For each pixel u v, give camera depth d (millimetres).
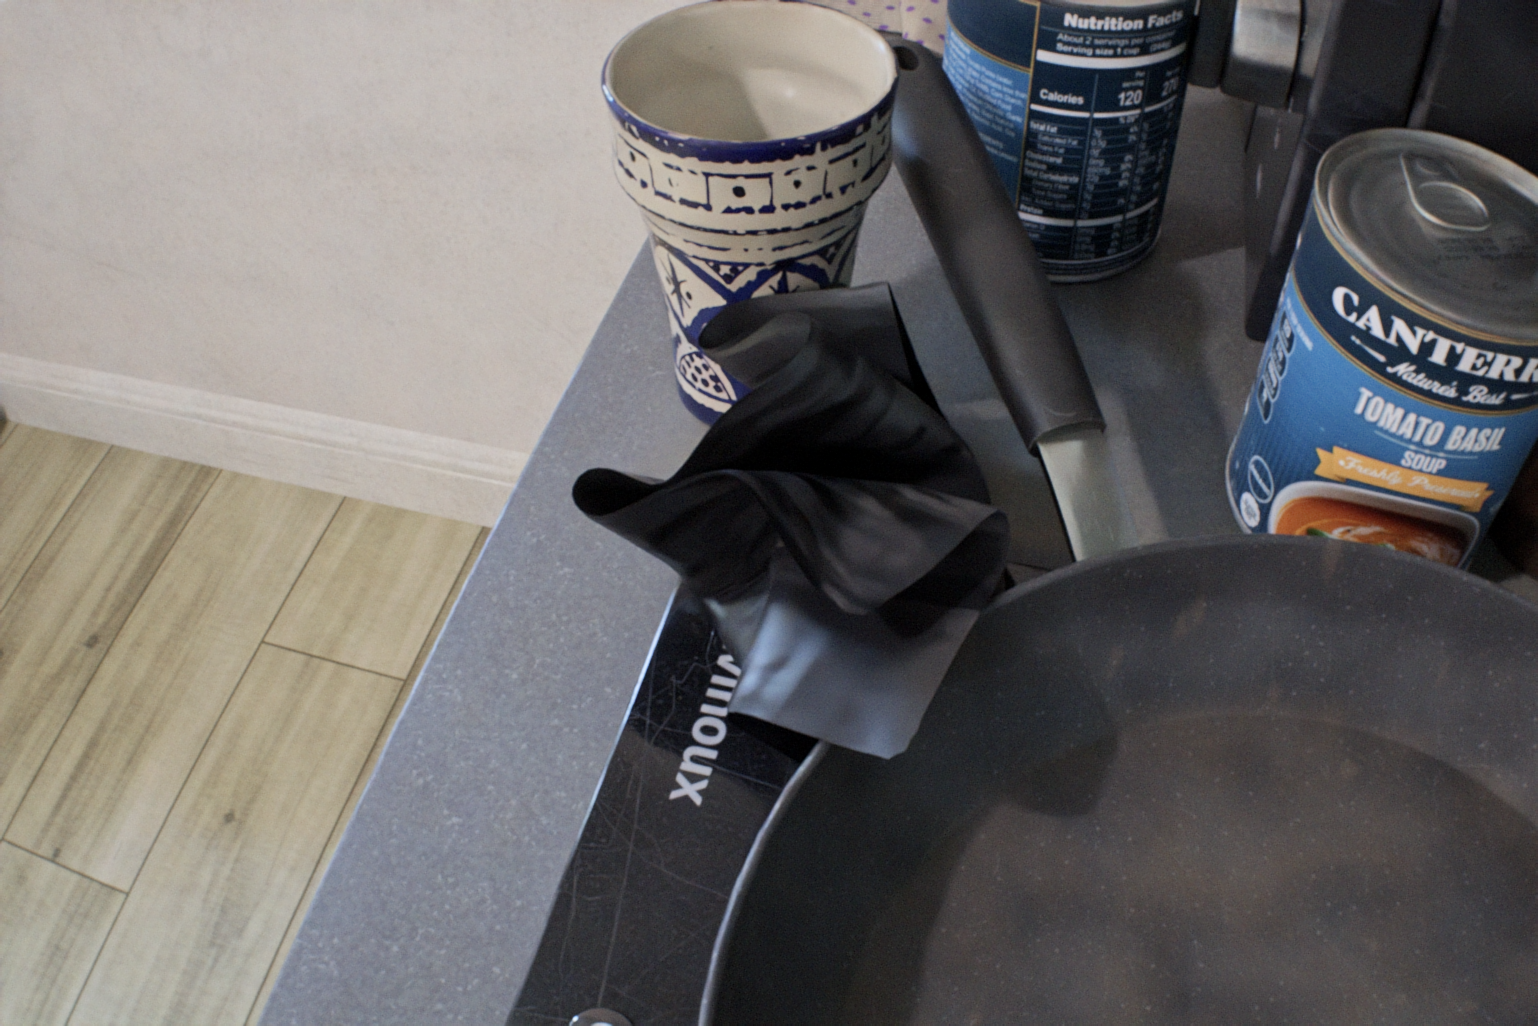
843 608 289
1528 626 311
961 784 324
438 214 1239
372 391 1472
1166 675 340
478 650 372
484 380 1407
